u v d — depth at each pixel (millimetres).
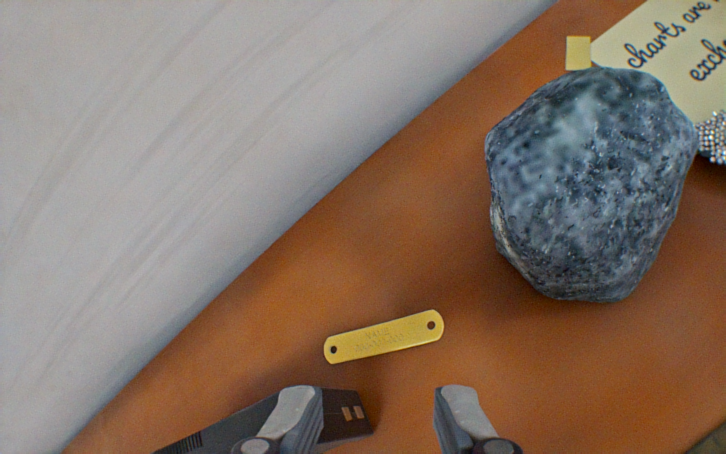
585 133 101
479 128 210
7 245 161
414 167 222
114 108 153
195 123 182
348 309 206
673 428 109
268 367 216
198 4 141
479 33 229
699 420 104
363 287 207
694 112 146
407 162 226
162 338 286
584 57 191
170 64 154
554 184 107
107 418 277
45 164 149
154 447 236
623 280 117
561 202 107
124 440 256
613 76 96
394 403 173
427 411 164
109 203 185
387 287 200
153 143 177
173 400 245
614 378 129
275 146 219
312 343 208
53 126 141
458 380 163
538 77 203
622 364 130
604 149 100
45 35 113
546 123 109
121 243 206
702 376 110
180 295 264
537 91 141
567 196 106
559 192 106
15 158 138
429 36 214
